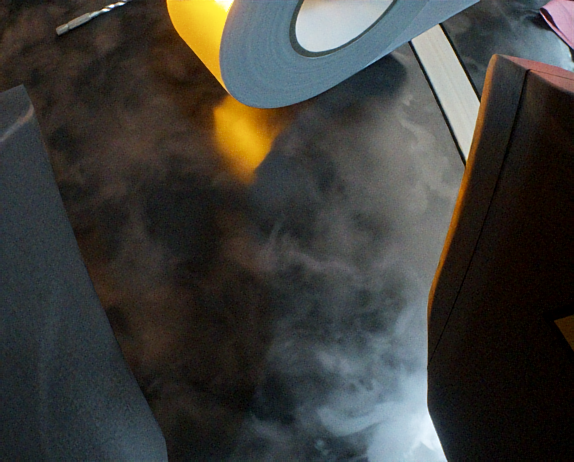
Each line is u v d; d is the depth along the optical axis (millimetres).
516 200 56
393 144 283
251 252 266
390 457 233
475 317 69
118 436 54
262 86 239
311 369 248
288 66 238
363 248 266
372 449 234
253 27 190
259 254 266
